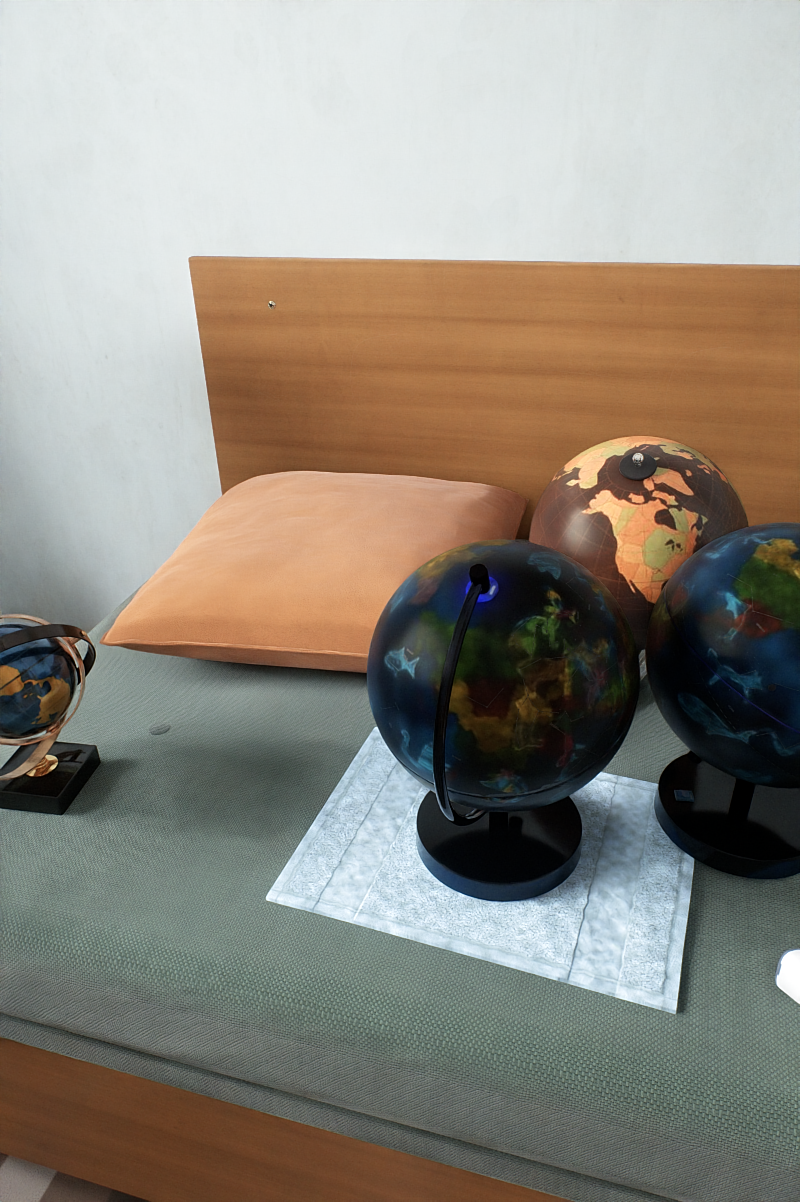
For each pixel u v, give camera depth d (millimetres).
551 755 586
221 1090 727
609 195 1064
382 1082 635
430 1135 675
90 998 693
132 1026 695
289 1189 792
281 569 956
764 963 646
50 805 798
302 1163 764
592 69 1007
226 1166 805
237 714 925
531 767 588
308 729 899
